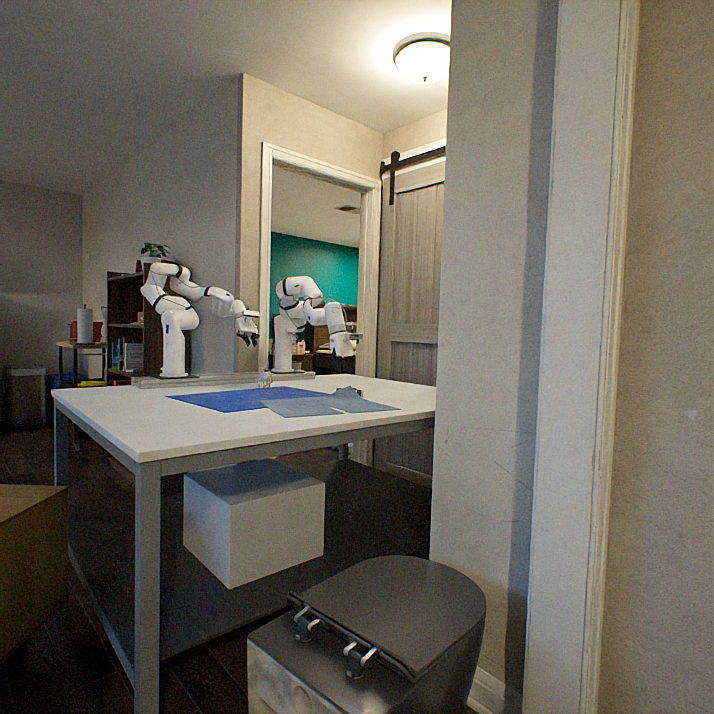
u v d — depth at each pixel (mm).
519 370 1248
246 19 2085
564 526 1035
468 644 1072
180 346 2199
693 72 958
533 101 1209
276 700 1010
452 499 1413
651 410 1022
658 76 1003
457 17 1375
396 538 1894
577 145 1003
